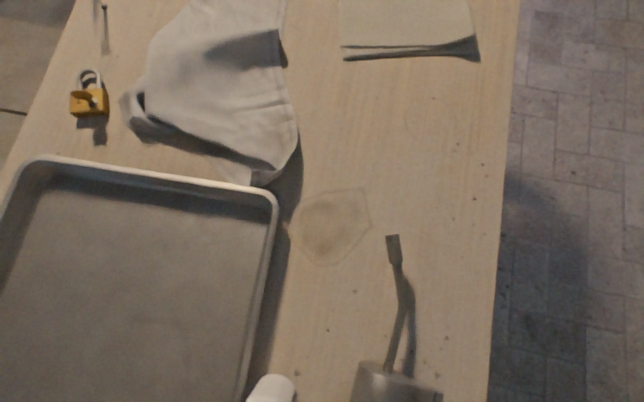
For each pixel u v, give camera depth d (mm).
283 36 480
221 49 444
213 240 410
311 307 397
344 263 409
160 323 389
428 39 473
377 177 433
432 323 394
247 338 361
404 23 480
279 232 417
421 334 391
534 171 1316
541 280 1223
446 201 426
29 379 376
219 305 393
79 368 378
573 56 1431
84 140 443
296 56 473
